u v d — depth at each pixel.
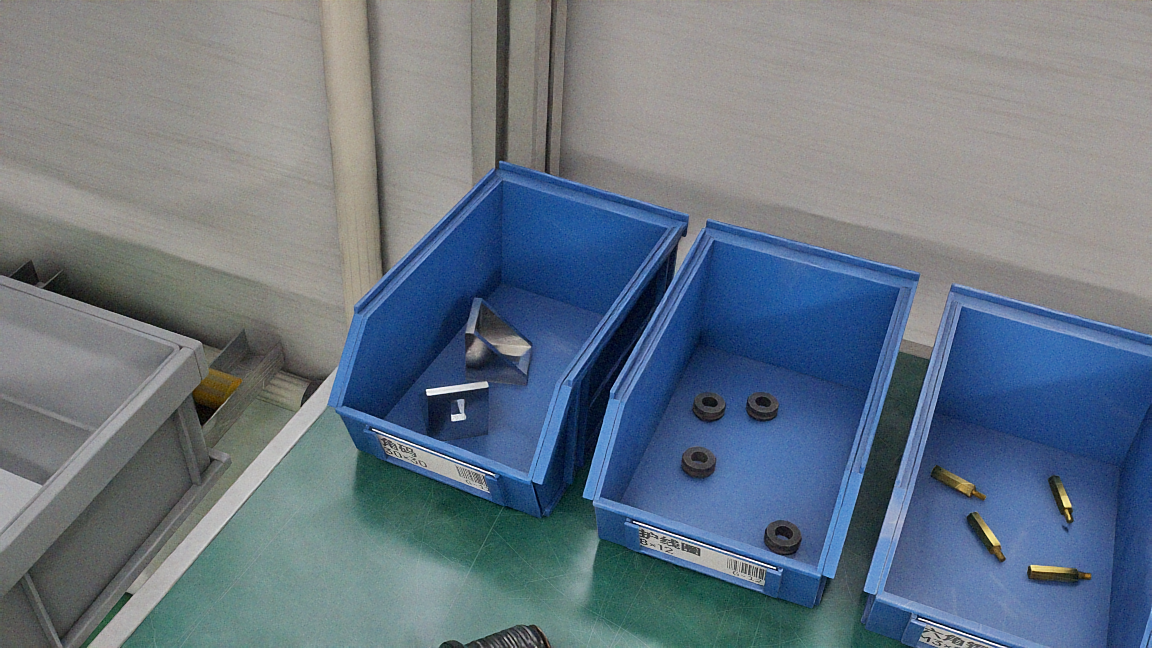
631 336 0.581
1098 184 0.611
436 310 0.590
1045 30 0.578
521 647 0.450
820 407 0.594
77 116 0.874
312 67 0.764
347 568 0.506
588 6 0.665
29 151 0.917
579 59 0.686
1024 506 0.549
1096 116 0.592
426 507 0.535
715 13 0.638
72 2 0.812
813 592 0.486
